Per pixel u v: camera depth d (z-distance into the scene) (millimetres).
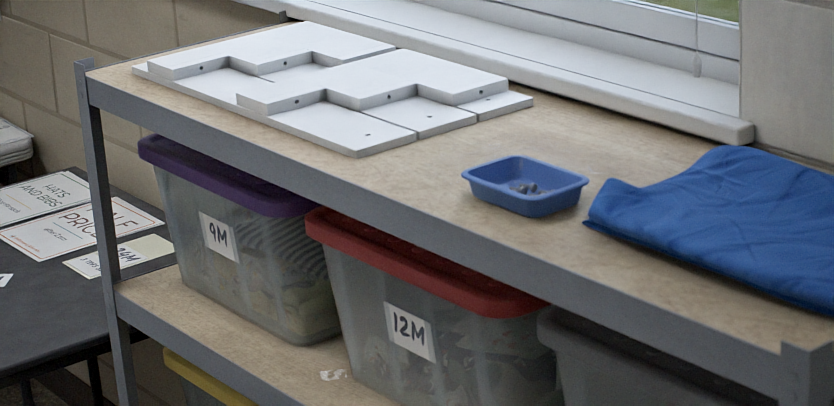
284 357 2433
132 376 2798
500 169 1999
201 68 2501
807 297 1589
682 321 1623
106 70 2596
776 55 2015
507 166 2006
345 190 2050
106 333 2821
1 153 3810
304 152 2161
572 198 1916
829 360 1515
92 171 2633
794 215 1798
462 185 2011
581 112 2256
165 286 2706
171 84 2474
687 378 1767
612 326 1711
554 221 1884
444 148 2145
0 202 3461
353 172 2077
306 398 2305
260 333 2516
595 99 2249
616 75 2294
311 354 2438
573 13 2455
